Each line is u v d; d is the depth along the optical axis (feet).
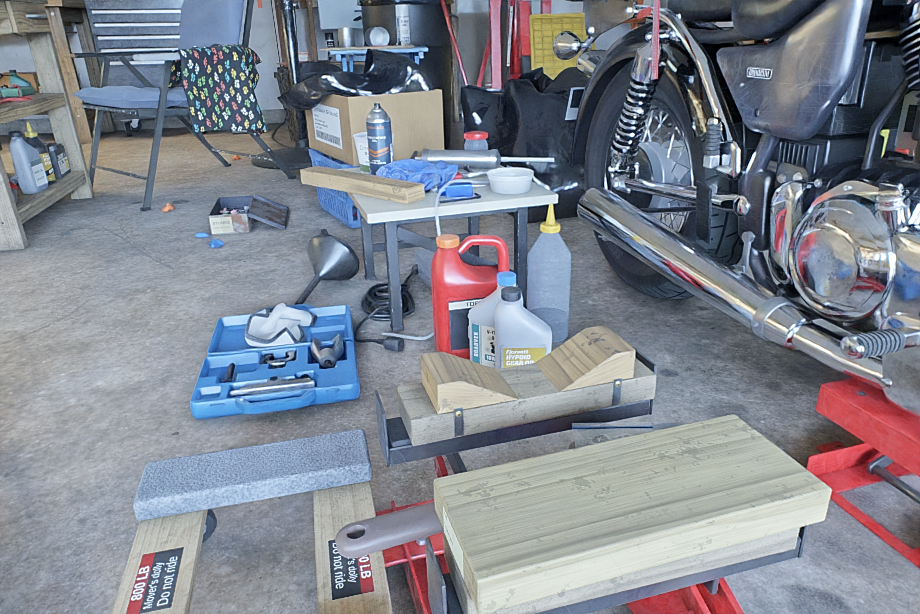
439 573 1.859
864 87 3.500
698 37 4.481
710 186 4.364
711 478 2.055
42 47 9.347
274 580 3.075
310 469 3.140
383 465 3.847
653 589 2.075
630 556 1.841
